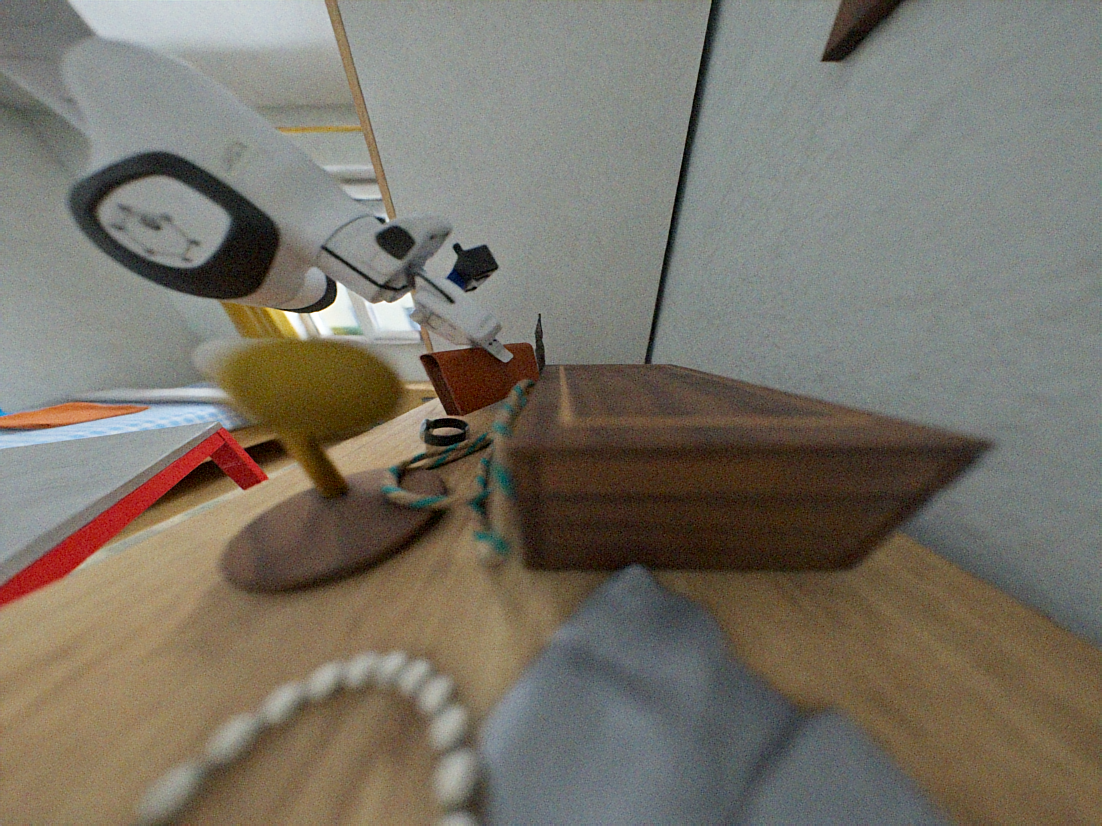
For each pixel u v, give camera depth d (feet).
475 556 0.452
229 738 0.230
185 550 0.467
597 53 1.259
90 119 0.479
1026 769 0.228
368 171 4.622
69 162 4.532
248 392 0.172
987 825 0.202
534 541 0.365
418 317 0.868
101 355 4.917
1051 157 0.387
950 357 0.487
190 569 0.429
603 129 1.399
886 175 0.584
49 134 4.344
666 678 0.263
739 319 1.069
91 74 0.444
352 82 1.327
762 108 0.950
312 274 0.840
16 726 0.256
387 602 0.374
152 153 0.492
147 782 0.223
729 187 1.137
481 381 0.968
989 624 0.342
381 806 0.211
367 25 1.226
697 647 0.282
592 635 0.311
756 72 0.980
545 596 0.382
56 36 0.517
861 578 0.408
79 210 0.488
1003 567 0.427
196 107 0.490
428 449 0.884
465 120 1.390
